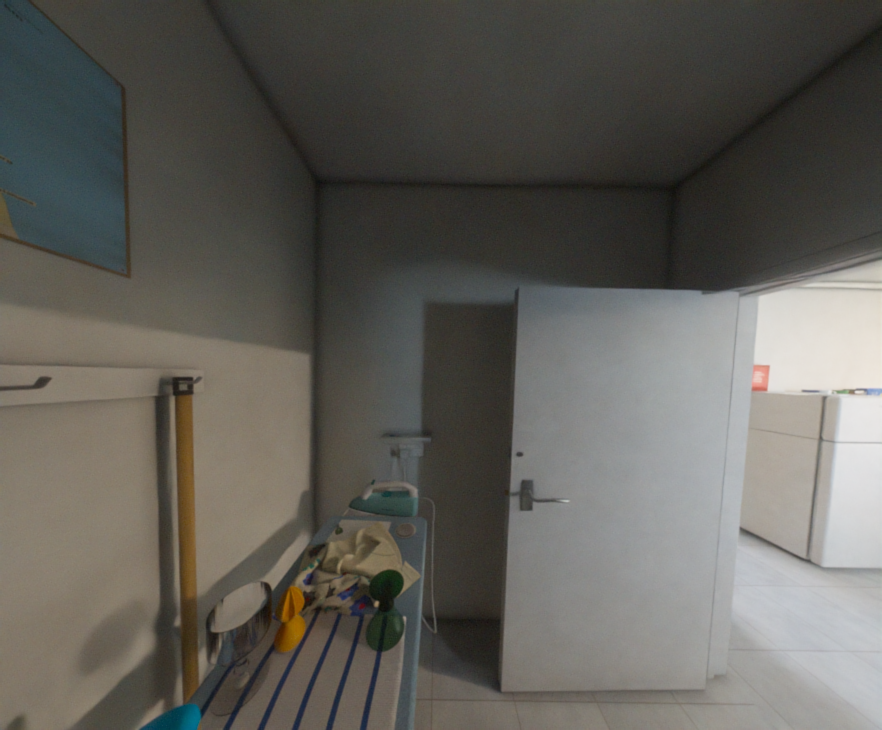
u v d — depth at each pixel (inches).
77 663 13.63
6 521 11.23
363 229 38.52
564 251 38.69
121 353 15.14
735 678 33.85
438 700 31.05
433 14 20.33
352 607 18.83
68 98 12.64
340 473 40.36
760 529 63.24
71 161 12.80
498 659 35.66
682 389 30.41
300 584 19.99
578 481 30.70
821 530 53.32
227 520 23.32
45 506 12.34
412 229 38.53
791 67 23.38
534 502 30.72
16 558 11.53
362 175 36.90
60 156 12.43
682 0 19.36
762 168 27.85
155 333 16.93
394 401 39.80
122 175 14.86
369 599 19.62
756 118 27.97
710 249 32.97
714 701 31.39
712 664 33.61
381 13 20.32
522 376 29.93
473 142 31.40
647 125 28.94
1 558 11.12
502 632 32.01
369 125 29.47
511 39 21.76
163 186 17.16
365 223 38.48
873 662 36.07
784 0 19.28
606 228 38.53
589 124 28.94
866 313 74.96
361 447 40.16
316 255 38.63
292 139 31.40
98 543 14.34
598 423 30.40
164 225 17.29
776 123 26.78
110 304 14.57
